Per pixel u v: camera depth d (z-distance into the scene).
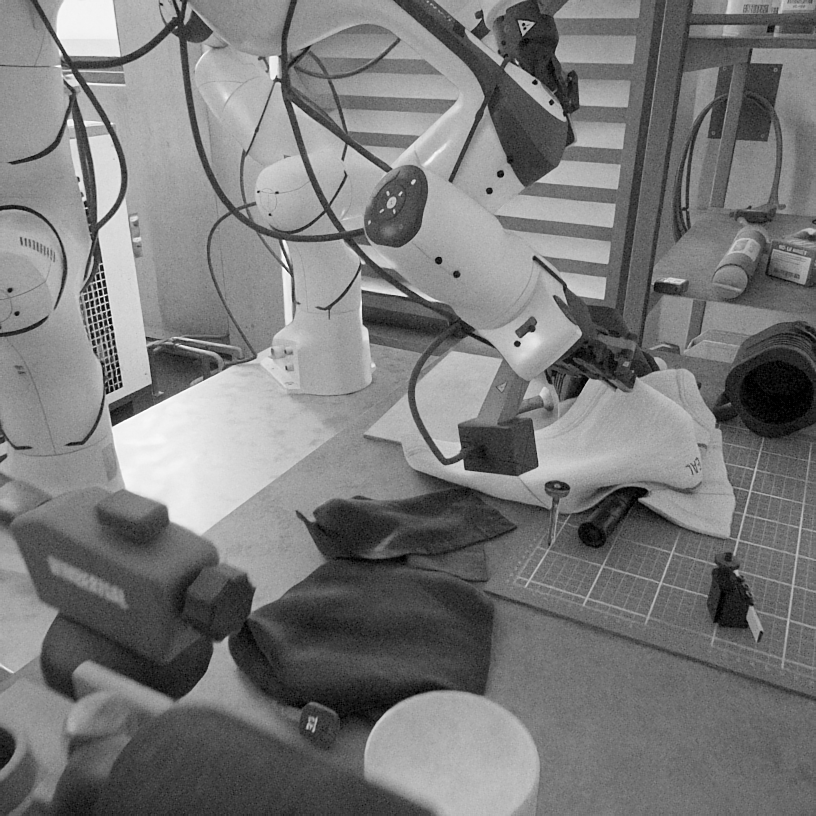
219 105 1.245
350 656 0.572
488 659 0.589
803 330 0.923
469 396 1.016
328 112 2.645
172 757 0.113
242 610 0.292
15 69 0.691
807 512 0.775
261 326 3.024
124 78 3.278
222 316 3.408
